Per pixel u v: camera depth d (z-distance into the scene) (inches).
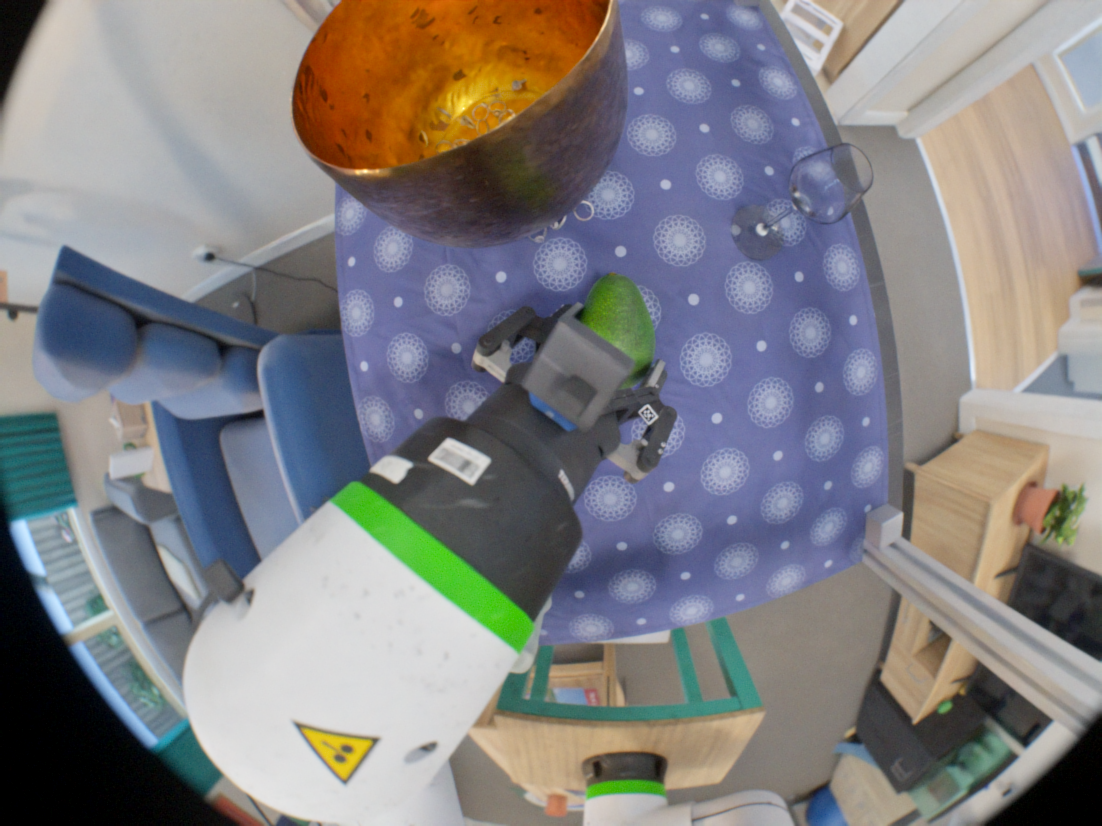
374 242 14.05
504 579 4.03
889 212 43.94
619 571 13.10
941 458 36.34
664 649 39.24
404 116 12.58
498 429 6.28
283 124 21.08
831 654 38.48
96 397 21.71
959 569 24.81
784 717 36.97
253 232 34.60
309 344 20.46
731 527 13.26
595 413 5.91
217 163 19.95
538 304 13.89
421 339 13.77
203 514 17.91
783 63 14.78
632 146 14.35
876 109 41.11
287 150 24.43
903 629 32.56
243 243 35.74
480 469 4.96
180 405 16.73
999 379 42.10
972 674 16.58
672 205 14.18
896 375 13.82
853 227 14.18
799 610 39.59
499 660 3.33
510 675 16.13
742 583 13.03
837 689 37.38
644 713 13.47
